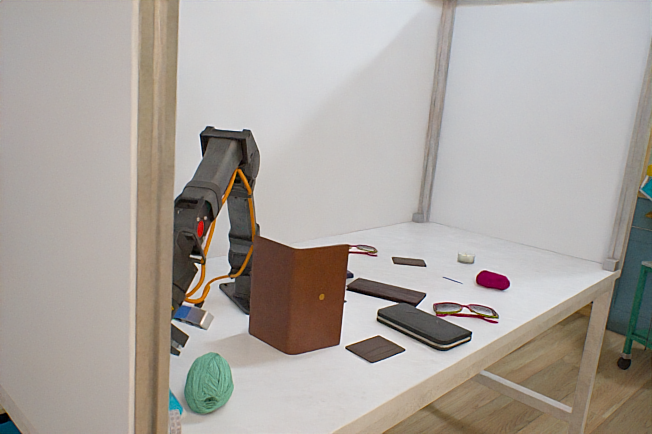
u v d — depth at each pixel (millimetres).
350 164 1960
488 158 2136
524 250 1979
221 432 783
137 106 484
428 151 2283
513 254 1910
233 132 1010
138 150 493
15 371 795
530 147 2017
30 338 733
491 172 2133
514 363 2805
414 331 1140
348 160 1948
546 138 1973
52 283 656
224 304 1253
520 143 2042
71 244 604
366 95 1946
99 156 534
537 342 3088
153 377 564
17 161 702
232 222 1166
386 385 950
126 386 541
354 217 2040
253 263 1077
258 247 1061
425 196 2309
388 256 1758
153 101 503
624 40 1770
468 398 2426
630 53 1761
